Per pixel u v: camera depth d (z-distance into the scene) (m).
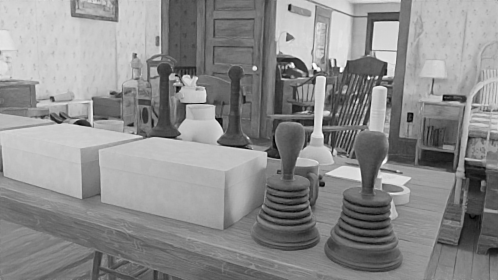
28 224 1.095
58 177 0.983
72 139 1.012
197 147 0.971
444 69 4.611
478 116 3.907
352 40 12.247
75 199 0.947
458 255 2.479
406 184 1.152
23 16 3.639
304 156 1.354
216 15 5.851
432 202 1.010
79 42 4.162
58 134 1.067
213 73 6.005
